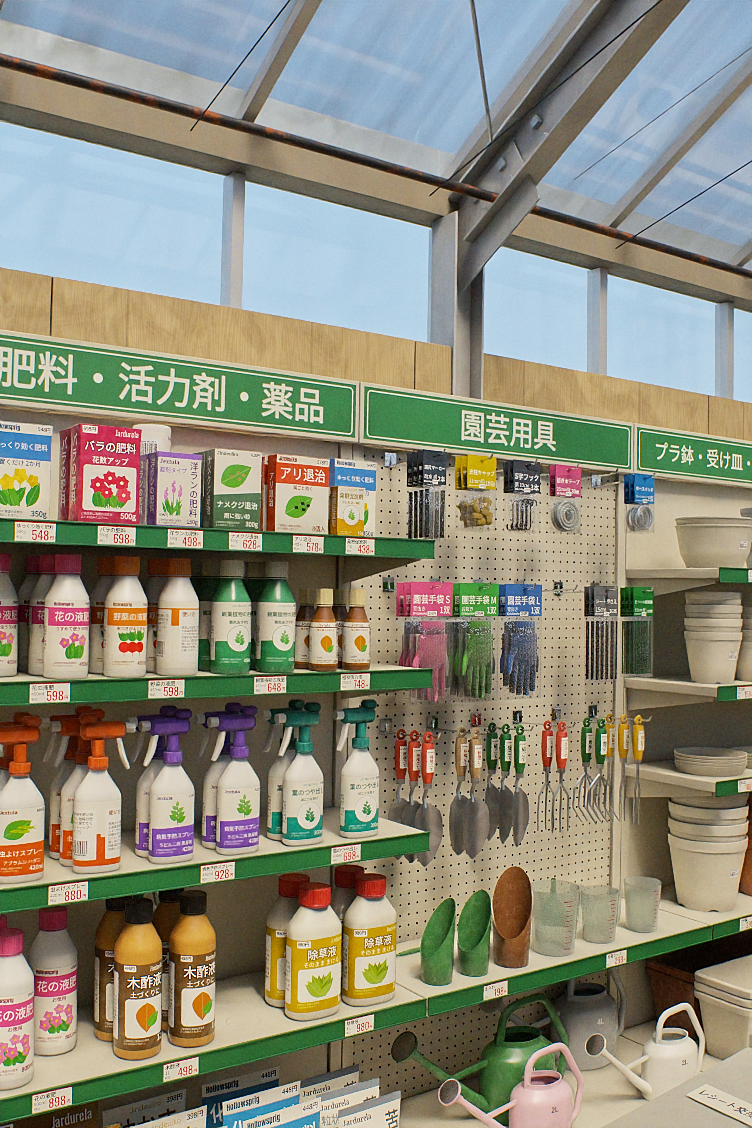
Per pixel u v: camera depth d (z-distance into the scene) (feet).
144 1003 6.133
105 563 6.387
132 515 6.127
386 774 8.297
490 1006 8.451
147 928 6.213
